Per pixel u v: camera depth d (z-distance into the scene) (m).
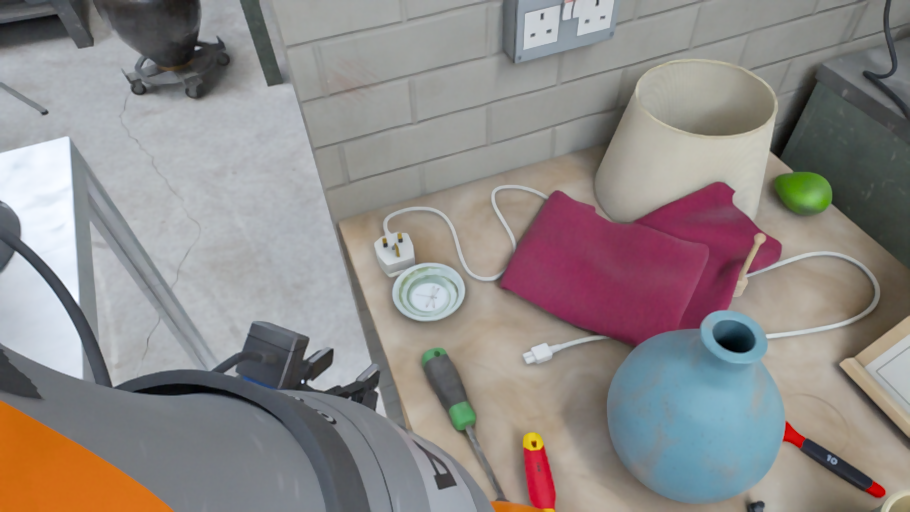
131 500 0.095
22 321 0.779
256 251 2.029
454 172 0.953
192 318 1.860
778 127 1.178
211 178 2.278
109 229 1.141
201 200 2.202
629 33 0.882
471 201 0.942
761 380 0.528
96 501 0.089
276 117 2.510
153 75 2.597
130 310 1.891
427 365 0.724
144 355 1.781
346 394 0.558
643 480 0.595
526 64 0.855
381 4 0.717
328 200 0.903
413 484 0.192
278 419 0.160
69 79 2.746
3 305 0.797
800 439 0.669
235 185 2.248
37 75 2.774
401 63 0.782
